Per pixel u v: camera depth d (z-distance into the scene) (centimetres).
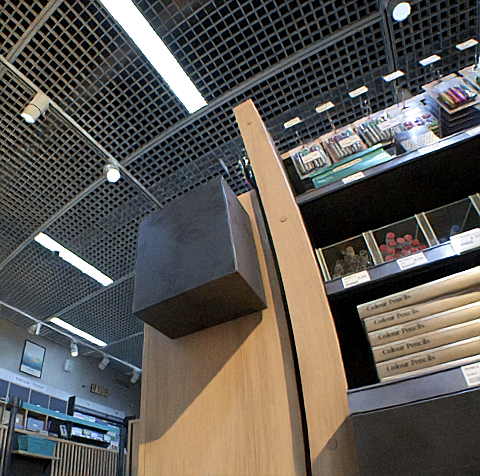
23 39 195.2
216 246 52.4
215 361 61.4
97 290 547.4
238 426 53.5
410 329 37.2
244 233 58.8
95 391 776.0
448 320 34.0
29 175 332.1
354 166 59.5
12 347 629.8
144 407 68.6
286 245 57.9
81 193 357.7
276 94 294.5
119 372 884.5
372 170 53.8
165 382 67.2
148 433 65.0
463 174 48.4
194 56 263.2
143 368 73.0
